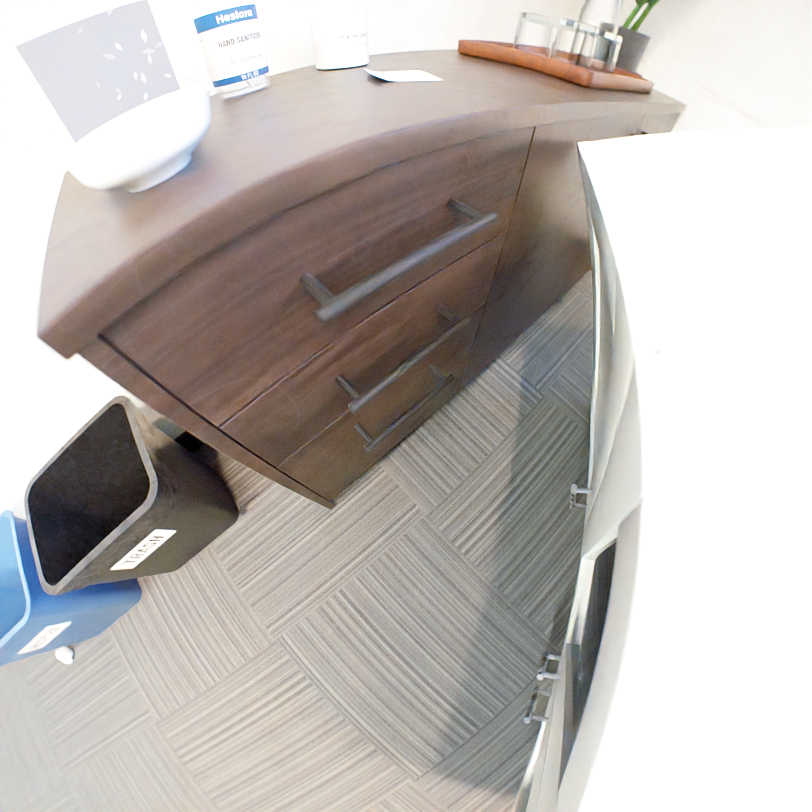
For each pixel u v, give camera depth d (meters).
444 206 0.266
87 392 0.457
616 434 0.249
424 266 0.317
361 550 0.717
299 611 0.645
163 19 0.181
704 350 0.143
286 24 0.275
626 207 0.228
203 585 0.657
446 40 0.431
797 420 0.096
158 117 0.107
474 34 0.445
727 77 0.386
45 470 0.406
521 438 0.844
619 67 0.493
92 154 0.099
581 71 0.299
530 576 0.680
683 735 0.063
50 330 0.099
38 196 0.220
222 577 0.671
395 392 0.511
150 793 0.351
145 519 0.404
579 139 0.325
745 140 0.191
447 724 0.517
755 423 0.110
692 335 0.151
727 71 0.376
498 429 0.857
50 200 0.236
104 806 0.300
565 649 0.497
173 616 0.610
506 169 0.281
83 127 0.146
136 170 0.123
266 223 0.165
